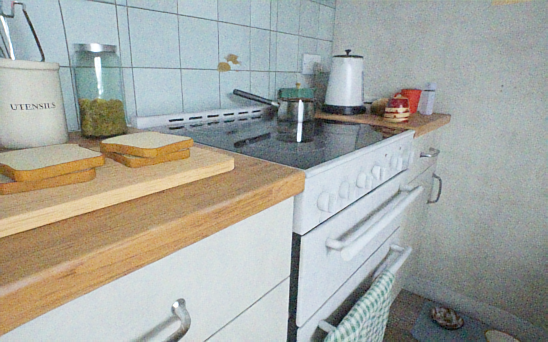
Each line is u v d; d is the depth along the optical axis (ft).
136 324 1.103
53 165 1.145
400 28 4.487
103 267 0.889
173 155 1.536
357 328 2.169
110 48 2.170
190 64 3.193
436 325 4.476
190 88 3.252
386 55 4.697
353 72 3.871
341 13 5.000
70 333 0.928
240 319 1.584
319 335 2.257
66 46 2.337
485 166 4.170
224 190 1.337
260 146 2.220
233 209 1.262
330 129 2.967
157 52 2.897
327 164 1.842
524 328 4.277
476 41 3.939
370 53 4.844
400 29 4.491
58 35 2.278
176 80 3.110
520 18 3.661
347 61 3.826
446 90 4.282
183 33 3.059
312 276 1.958
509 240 4.171
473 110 4.123
